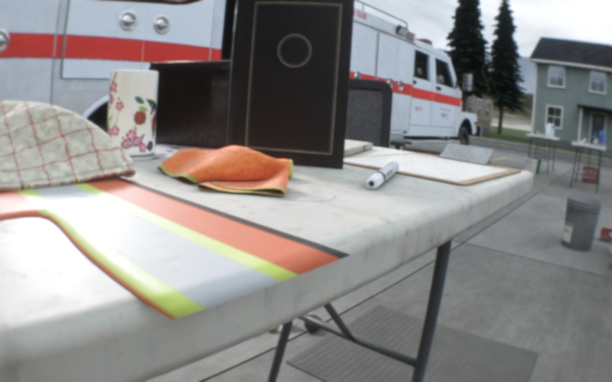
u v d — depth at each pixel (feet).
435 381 4.128
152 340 0.558
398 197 1.388
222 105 2.283
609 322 5.224
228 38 14.064
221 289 0.608
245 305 0.694
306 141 1.919
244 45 1.884
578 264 7.949
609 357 4.260
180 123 2.394
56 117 1.269
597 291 6.453
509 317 5.649
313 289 0.833
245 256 0.746
